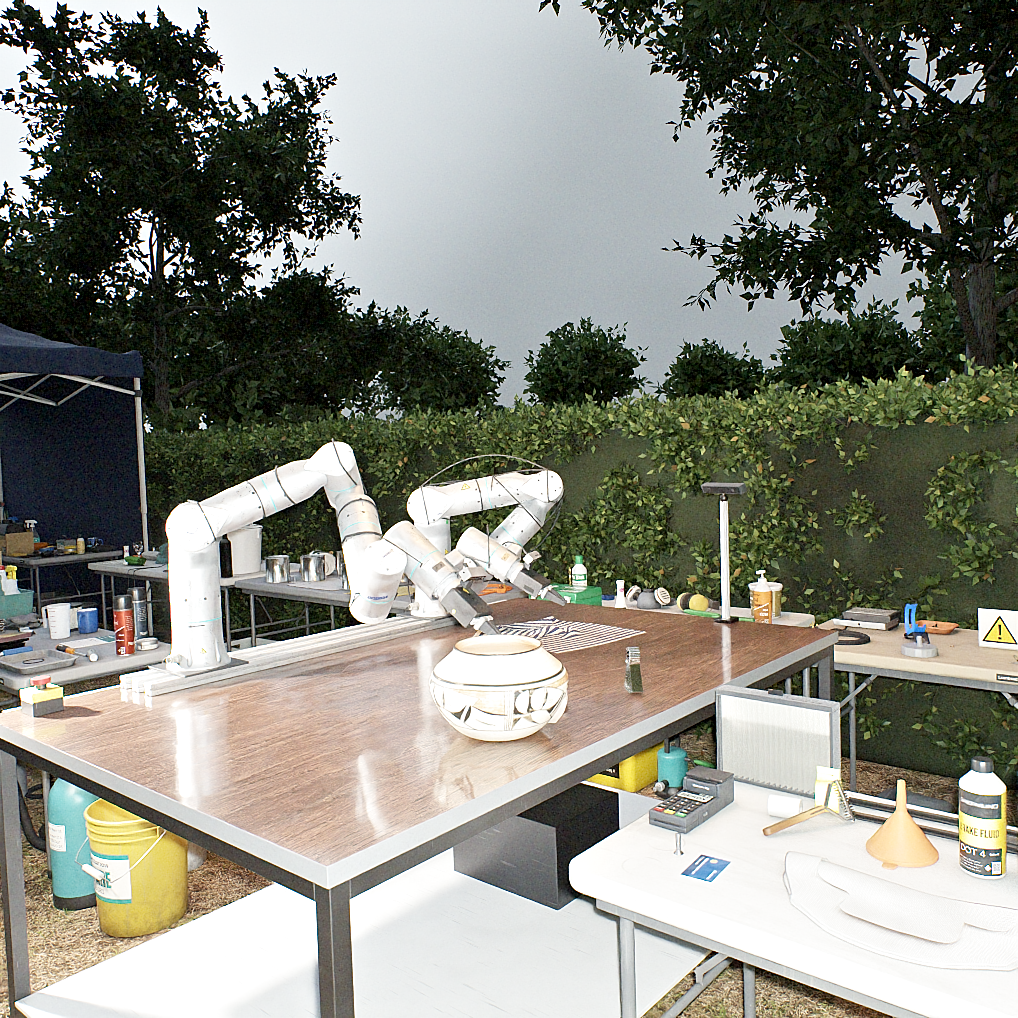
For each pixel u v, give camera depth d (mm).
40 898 3029
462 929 2312
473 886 2540
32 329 22118
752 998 1900
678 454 4418
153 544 7950
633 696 2043
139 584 7594
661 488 4561
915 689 3837
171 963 2198
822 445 4031
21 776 3710
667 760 3697
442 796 1481
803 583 4128
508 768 1603
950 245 12328
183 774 1626
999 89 10824
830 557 4039
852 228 12572
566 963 2143
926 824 1648
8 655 3265
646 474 4633
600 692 2086
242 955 2223
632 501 4566
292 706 2052
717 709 1906
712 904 1385
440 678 1743
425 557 2113
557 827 2382
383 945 2248
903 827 1515
